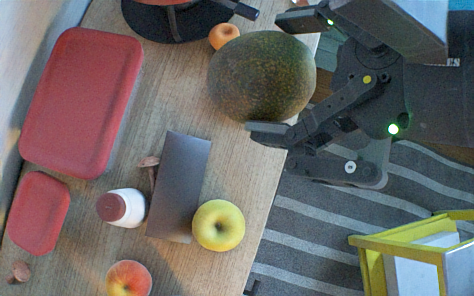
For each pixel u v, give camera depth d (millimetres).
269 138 239
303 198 1349
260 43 235
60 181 504
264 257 1319
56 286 527
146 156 562
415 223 1211
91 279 532
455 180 1378
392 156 1384
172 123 571
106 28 592
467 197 1370
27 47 478
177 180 538
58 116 486
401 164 1381
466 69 135
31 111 481
